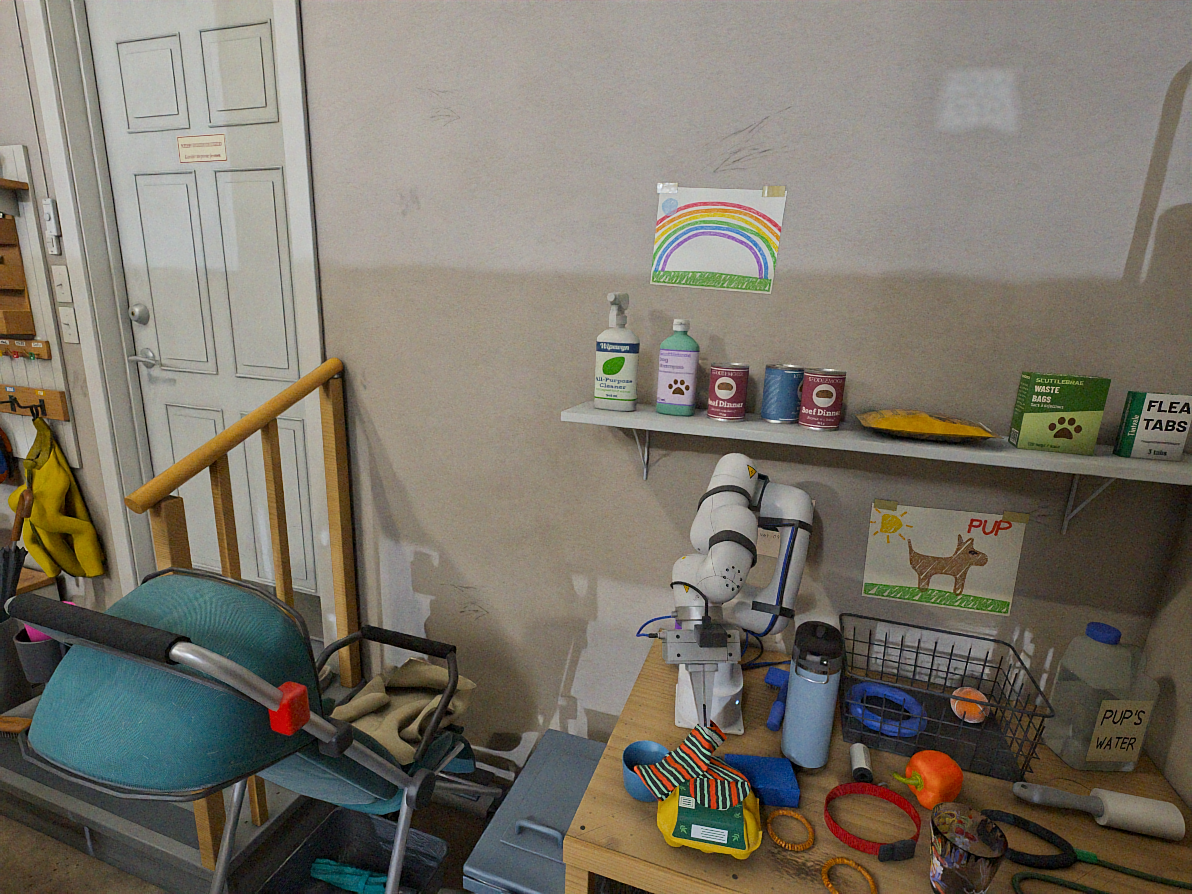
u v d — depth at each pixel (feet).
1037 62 3.305
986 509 3.866
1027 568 3.863
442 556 5.367
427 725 4.357
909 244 3.687
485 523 5.141
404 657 5.777
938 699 4.012
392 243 4.848
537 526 4.980
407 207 4.736
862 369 3.924
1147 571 3.653
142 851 4.962
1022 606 3.920
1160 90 3.168
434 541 5.360
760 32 3.701
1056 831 3.018
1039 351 3.590
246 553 6.618
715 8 3.751
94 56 5.811
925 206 3.618
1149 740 3.596
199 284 6.002
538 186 4.359
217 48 5.327
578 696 5.216
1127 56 3.181
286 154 4.926
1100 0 3.168
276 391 5.978
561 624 5.113
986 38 3.354
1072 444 3.273
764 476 3.700
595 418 3.903
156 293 6.217
